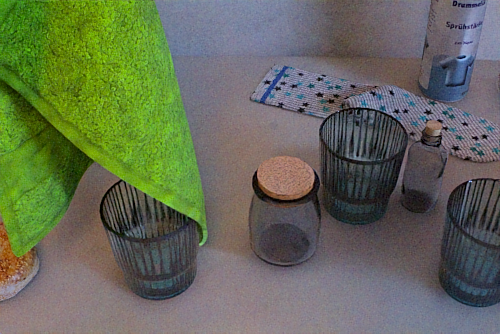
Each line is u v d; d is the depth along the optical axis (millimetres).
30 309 582
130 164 471
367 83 839
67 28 419
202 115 794
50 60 431
